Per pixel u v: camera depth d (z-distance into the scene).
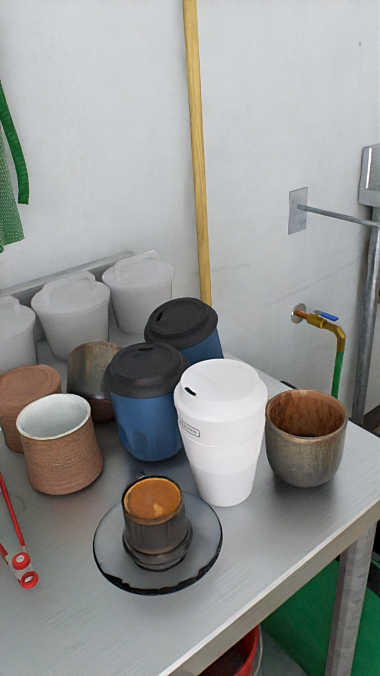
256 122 1.034
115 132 0.858
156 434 0.562
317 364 1.481
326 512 0.522
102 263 0.901
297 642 1.033
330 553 0.506
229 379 0.496
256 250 1.164
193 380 0.497
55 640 0.424
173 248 1.018
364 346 1.496
